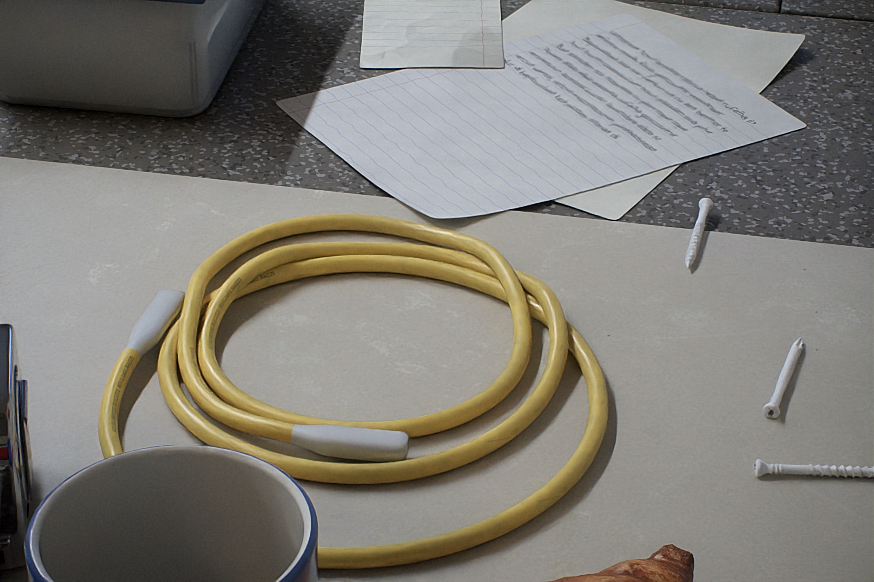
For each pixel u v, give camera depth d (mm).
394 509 722
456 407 762
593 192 922
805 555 704
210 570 616
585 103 995
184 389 782
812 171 943
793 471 740
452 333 818
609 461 748
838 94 1011
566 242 880
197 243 874
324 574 691
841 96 1009
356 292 843
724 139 967
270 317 826
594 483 737
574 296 843
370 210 901
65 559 586
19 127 967
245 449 739
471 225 891
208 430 748
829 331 824
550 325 804
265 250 870
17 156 943
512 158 946
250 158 945
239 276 827
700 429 766
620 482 737
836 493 734
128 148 951
